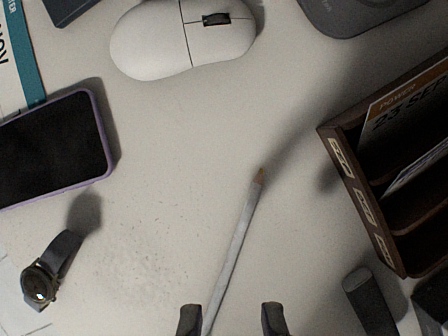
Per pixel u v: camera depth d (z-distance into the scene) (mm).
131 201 278
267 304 201
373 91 270
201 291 285
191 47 233
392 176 212
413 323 288
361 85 270
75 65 269
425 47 266
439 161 269
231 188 277
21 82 268
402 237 274
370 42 267
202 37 233
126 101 272
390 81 269
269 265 282
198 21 233
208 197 278
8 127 261
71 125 261
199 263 282
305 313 286
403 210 240
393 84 247
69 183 264
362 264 282
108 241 281
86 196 278
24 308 1077
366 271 268
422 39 265
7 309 1079
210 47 237
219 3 238
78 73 270
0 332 1090
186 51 234
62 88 271
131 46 234
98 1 257
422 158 182
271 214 279
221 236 280
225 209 278
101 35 267
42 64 269
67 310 288
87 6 254
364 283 256
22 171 264
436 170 260
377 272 283
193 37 232
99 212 279
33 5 264
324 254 282
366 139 228
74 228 281
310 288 284
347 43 267
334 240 280
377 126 215
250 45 250
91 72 270
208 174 276
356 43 267
